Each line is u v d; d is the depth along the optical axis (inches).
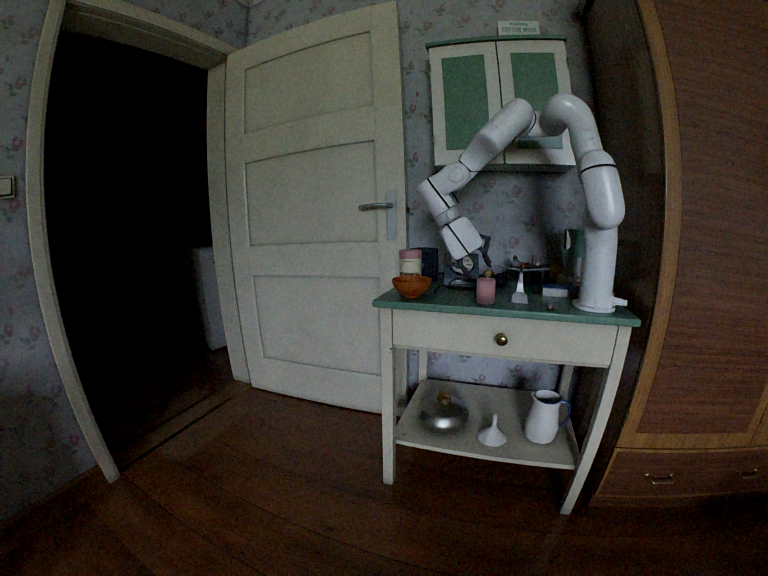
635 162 27.25
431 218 53.59
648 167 24.23
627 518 29.81
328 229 56.66
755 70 11.67
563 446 36.86
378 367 60.60
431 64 40.13
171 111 125.70
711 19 12.20
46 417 30.12
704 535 21.45
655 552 23.03
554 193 44.37
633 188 28.74
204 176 168.82
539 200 45.66
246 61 52.10
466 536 33.42
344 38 45.43
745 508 21.09
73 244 103.06
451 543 32.65
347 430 57.87
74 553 23.67
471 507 38.08
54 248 94.72
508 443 39.32
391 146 48.10
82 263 108.32
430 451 50.89
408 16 43.91
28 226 26.85
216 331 95.81
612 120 32.04
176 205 153.91
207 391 71.75
